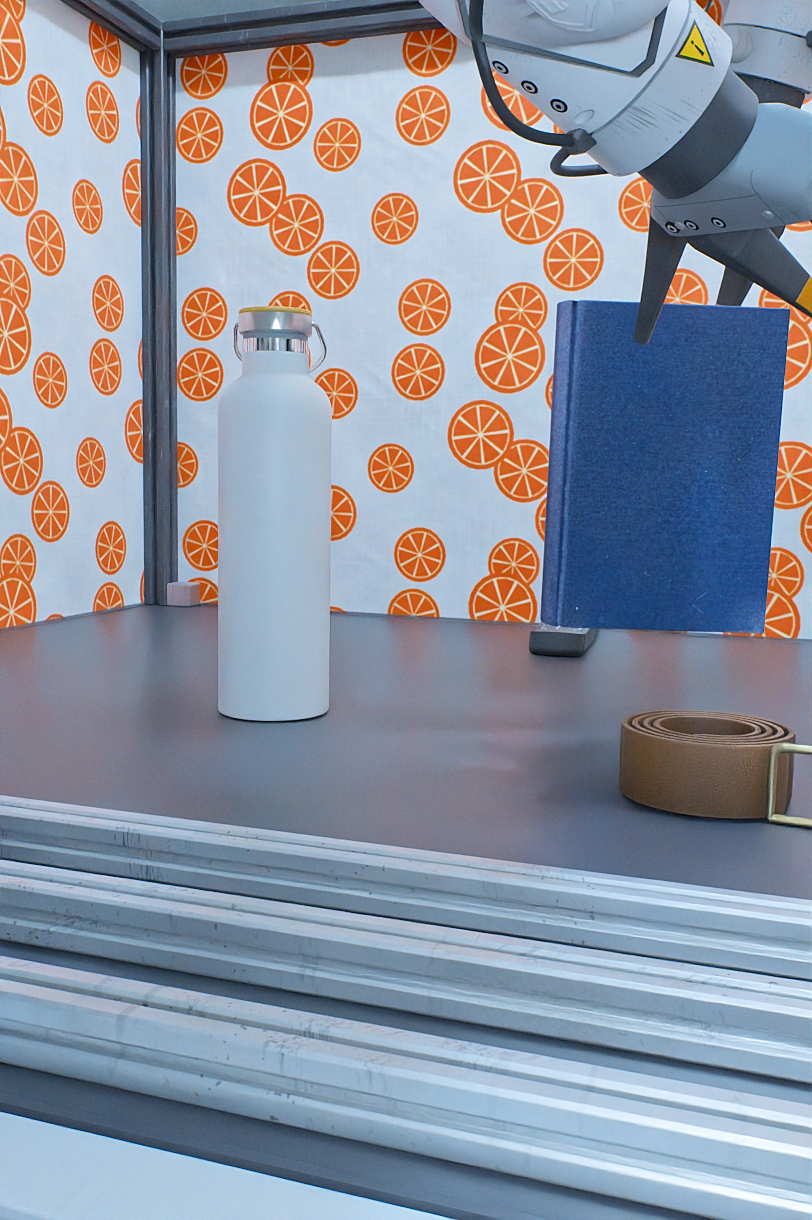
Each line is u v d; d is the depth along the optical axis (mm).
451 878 393
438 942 339
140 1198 250
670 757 531
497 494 1213
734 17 738
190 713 740
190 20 1239
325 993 340
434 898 400
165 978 352
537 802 552
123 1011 288
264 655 712
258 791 562
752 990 310
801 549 1119
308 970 342
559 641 999
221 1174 259
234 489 707
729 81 502
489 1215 244
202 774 591
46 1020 292
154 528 1326
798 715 770
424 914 398
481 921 391
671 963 322
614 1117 246
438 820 520
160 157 1268
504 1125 258
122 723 707
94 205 1201
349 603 1281
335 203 1238
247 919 348
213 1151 266
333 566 1283
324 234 1246
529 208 1171
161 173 1269
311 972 341
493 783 584
